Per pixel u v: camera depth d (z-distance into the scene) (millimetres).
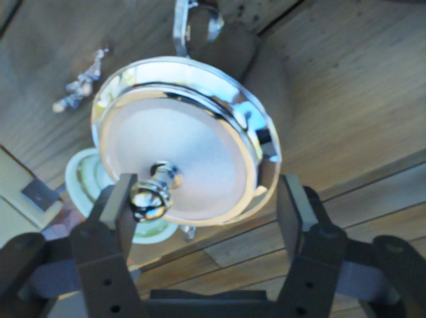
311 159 234
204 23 186
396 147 212
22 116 294
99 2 216
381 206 1265
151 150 149
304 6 185
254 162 143
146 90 139
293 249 131
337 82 200
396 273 101
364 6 175
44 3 228
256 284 1738
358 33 183
